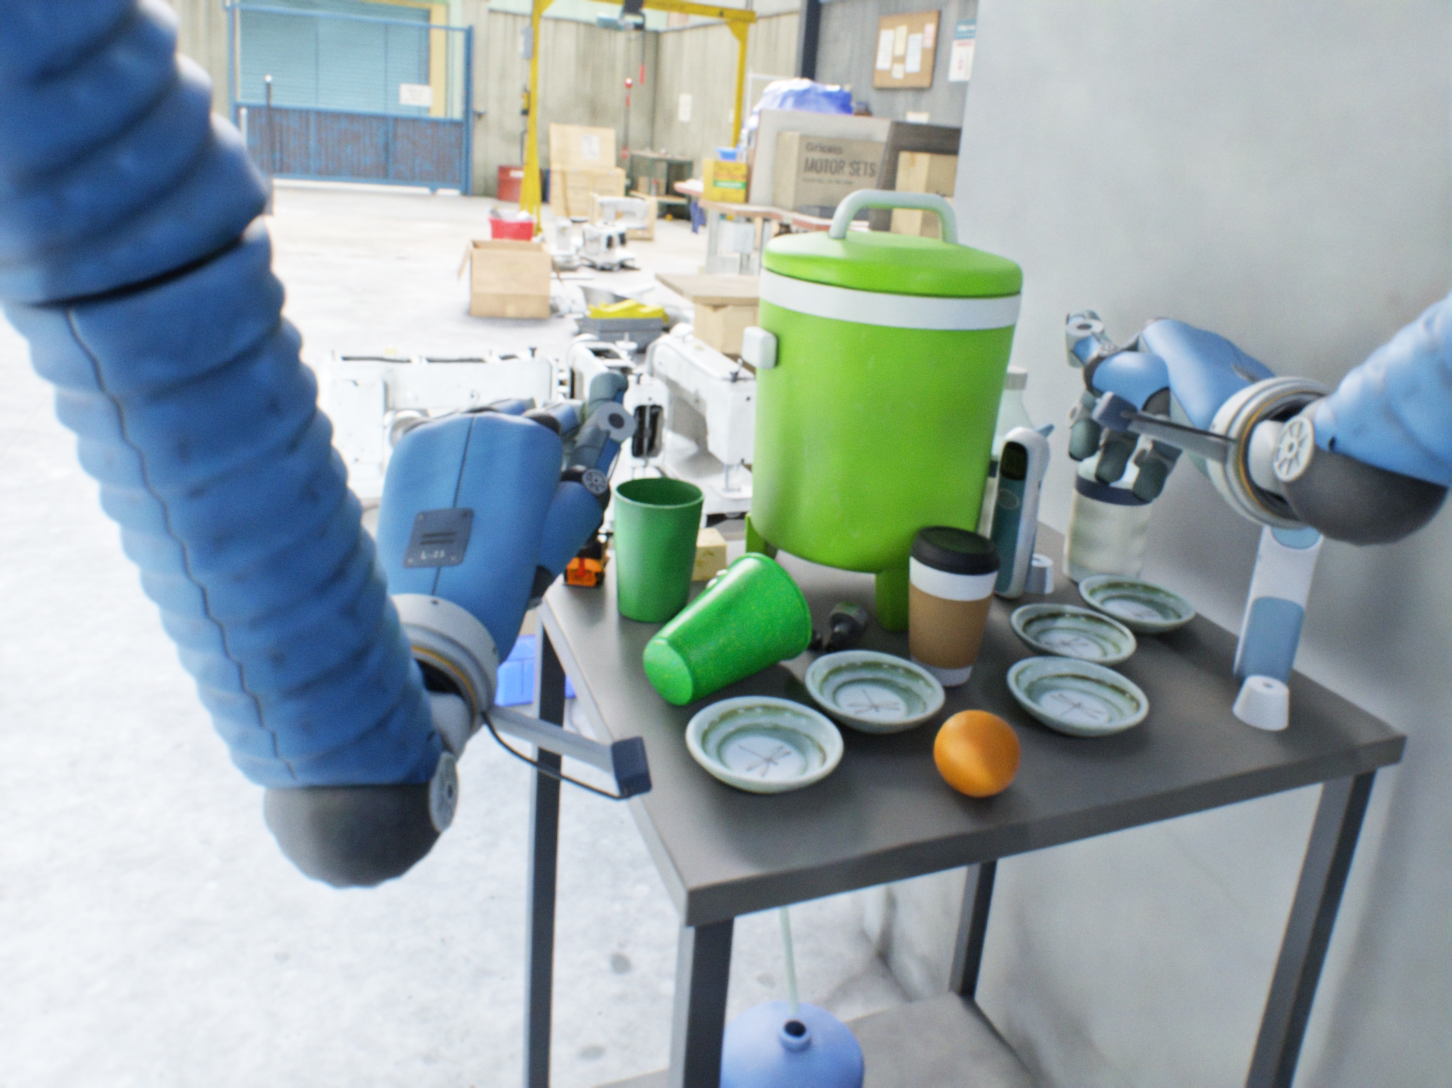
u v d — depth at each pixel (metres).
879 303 0.799
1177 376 0.715
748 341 0.871
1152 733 0.758
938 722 0.746
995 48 1.324
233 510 0.362
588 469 0.687
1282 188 0.942
